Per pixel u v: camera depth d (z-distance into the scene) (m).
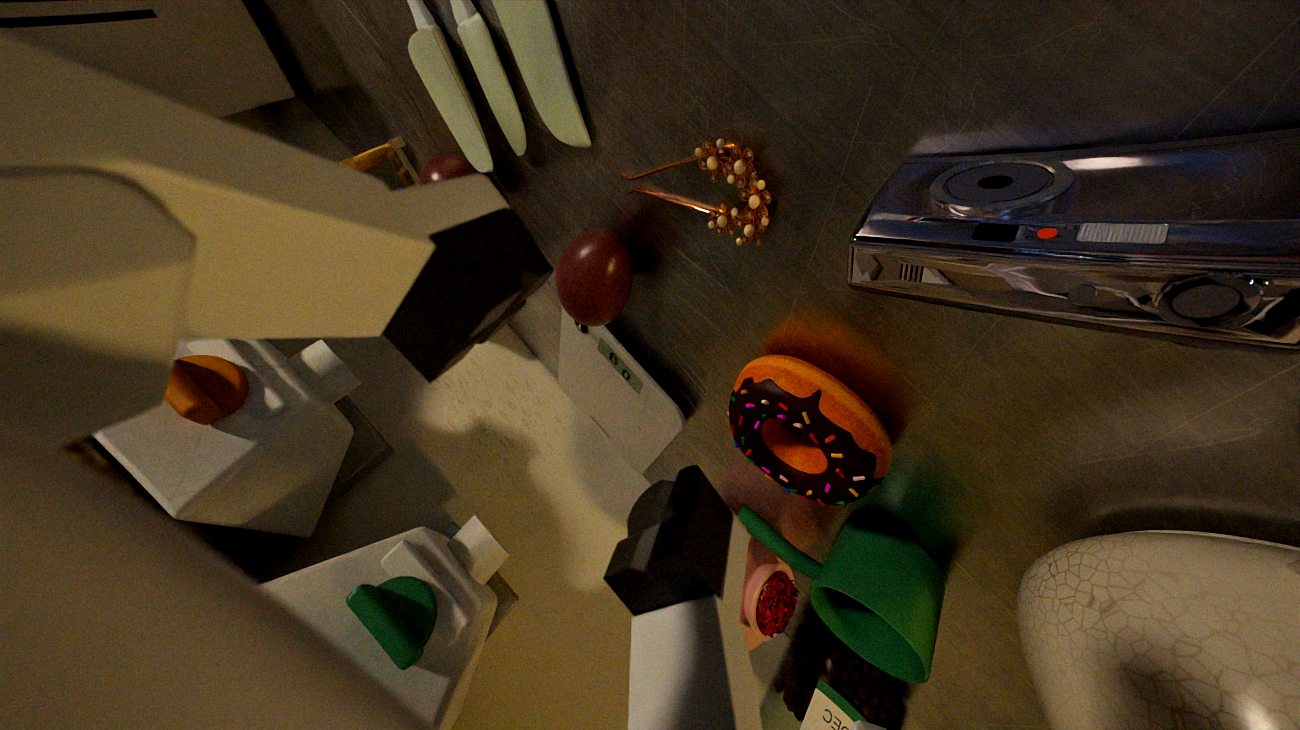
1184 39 0.110
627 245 0.309
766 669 0.568
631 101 0.230
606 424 0.530
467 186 0.052
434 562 0.361
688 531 0.059
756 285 0.245
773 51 0.168
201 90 0.553
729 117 0.196
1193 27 0.109
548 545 0.544
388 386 0.556
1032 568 0.192
